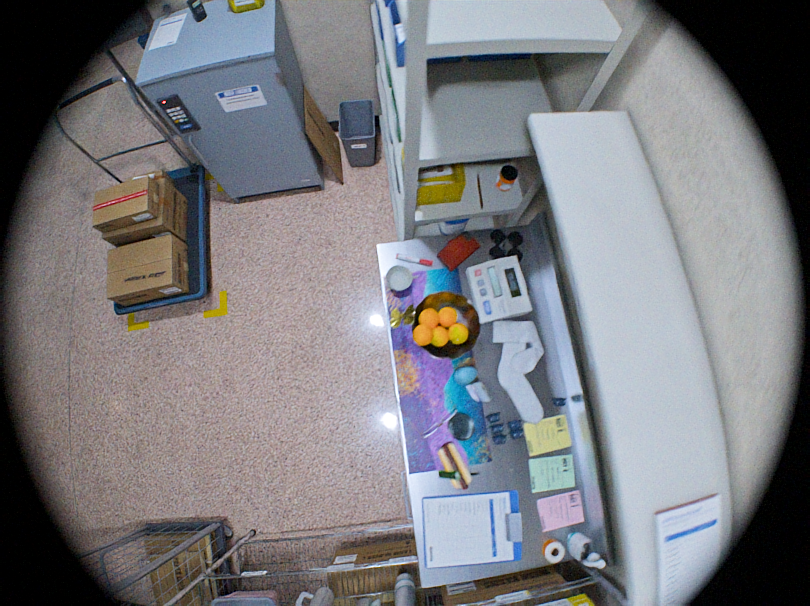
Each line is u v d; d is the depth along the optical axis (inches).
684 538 20.45
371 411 80.03
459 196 49.52
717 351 22.70
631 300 24.44
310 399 80.64
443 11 24.43
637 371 23.37
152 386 81.21
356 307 85.21
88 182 93.83
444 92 39.09
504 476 43.98
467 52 24.74
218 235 89.42
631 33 23.08
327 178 92.70
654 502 21.48
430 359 47.06
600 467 40.39
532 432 45.08
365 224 89.82
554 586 38.81
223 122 62.98
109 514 74.47
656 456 22.13
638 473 21.92
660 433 22.45
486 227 66.11
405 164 38.04
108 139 97.07
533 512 42.98
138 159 95.04
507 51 24.91
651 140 26.01
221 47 50.91
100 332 84.07
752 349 19.63
